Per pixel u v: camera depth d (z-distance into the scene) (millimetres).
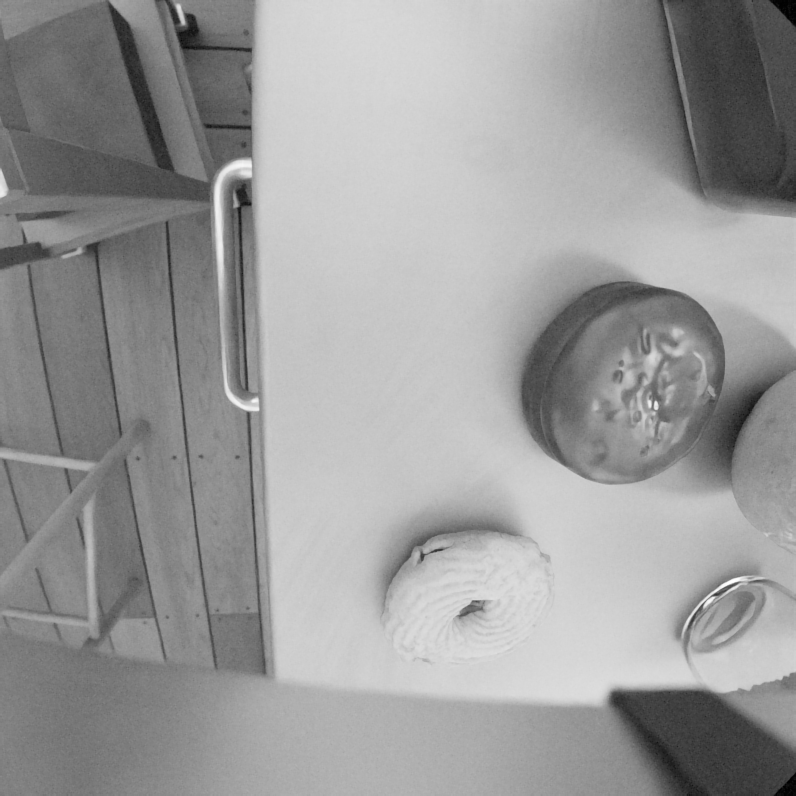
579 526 171
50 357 961
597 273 135
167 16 619
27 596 1169
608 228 131
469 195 121
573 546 174
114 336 970
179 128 667
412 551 156
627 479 141
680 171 128
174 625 1278
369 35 104
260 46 102
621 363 124
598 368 124
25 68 519
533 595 155
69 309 933
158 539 1167
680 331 125
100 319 952
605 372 124
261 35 101
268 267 120
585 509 168
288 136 110
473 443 150
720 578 200
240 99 848
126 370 1000
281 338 127
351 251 122
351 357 133
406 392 139
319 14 100
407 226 122
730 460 173
